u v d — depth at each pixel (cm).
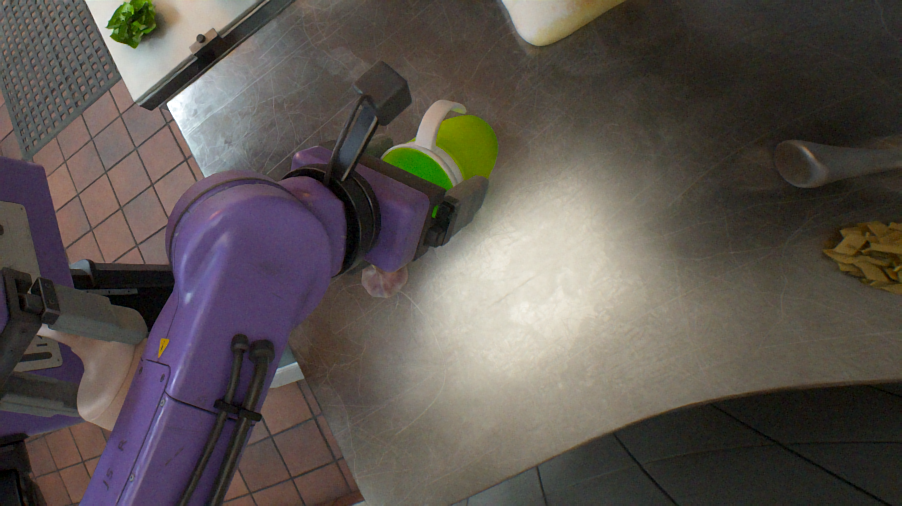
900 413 57.1
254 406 23.4
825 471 52.3
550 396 49.9
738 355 41.2
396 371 61.8
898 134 39.5
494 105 61.1
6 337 31.4
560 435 48.1
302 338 69.6
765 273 41.2
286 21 79.6
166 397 23.3
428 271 62.3
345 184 30.6
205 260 25.9
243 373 24.4
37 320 32.0
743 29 45.0
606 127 52.0
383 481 58.8
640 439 67.8
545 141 56.6
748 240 42.1
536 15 55.6
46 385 39.1
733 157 43.7
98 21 99.0
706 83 45.9
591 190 52.1
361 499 125.3
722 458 57.4
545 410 49.9
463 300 59.1
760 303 41.1
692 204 45.0
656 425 69.0
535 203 56.1
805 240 40.5
